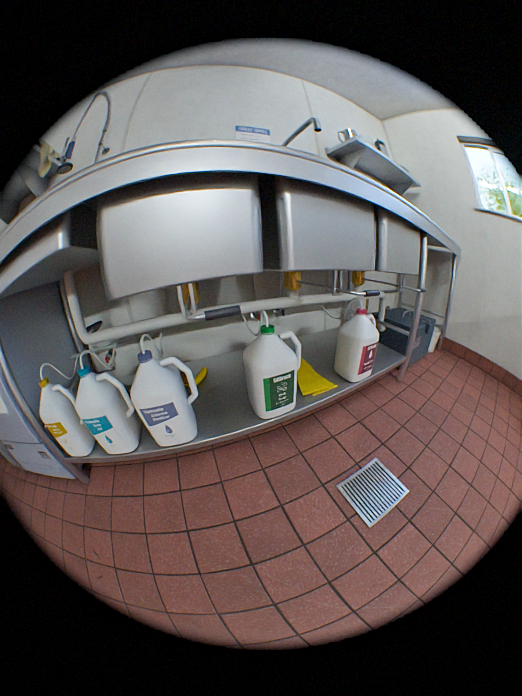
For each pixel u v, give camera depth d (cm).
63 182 9.2
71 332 59.1
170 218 27.2
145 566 17.1
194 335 97.6
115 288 27.9
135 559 18.0
